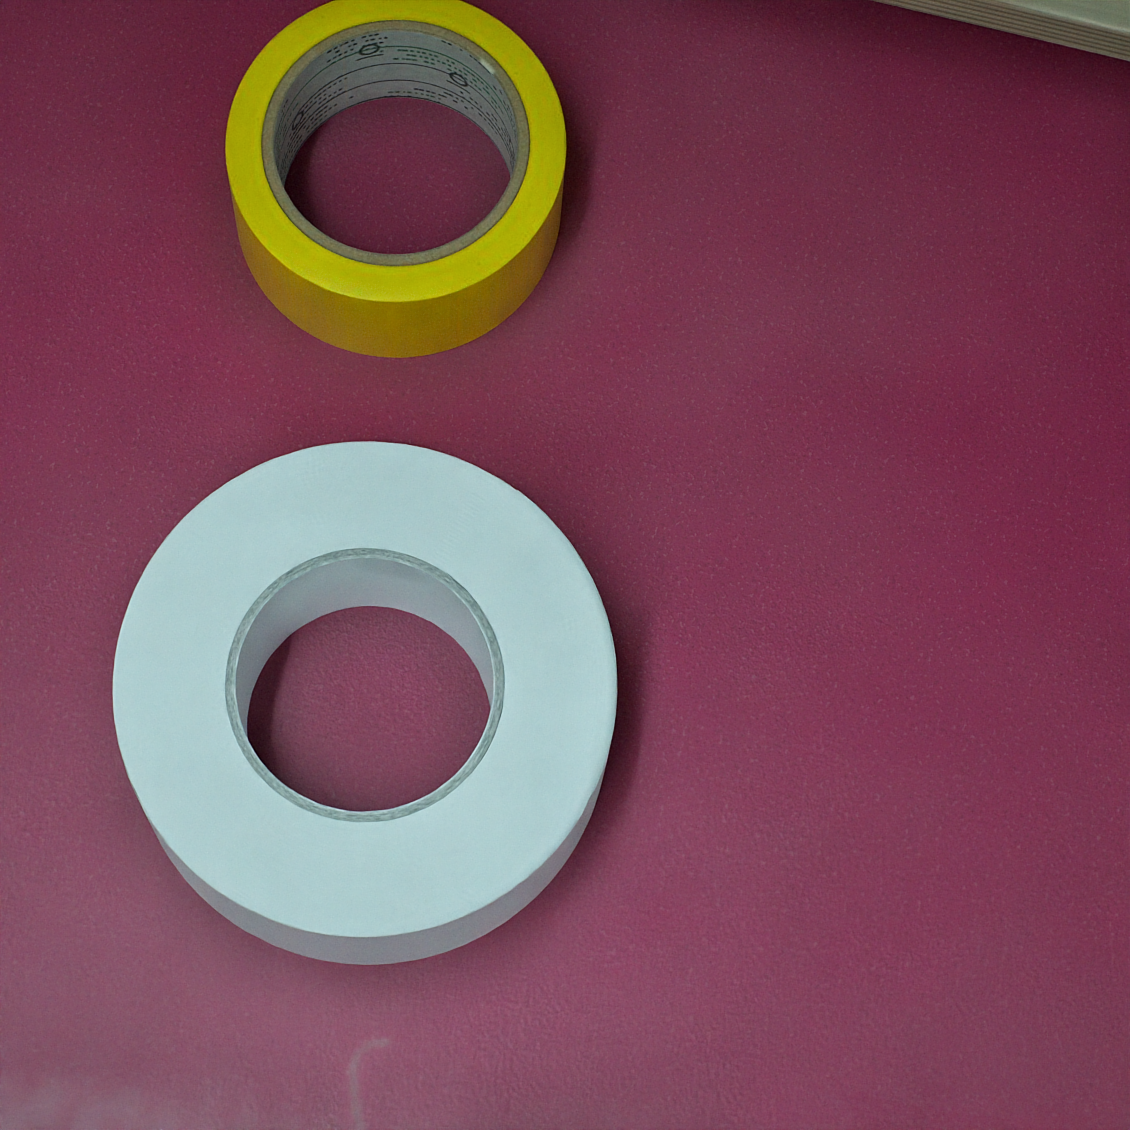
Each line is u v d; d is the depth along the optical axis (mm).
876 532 927
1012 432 939
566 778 849
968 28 980
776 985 885
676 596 919
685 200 958
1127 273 957
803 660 914
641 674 911
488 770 849
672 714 908
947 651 917
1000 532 929
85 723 900
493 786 847
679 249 953
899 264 954
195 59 966
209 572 863
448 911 836
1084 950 891
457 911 837
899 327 948
